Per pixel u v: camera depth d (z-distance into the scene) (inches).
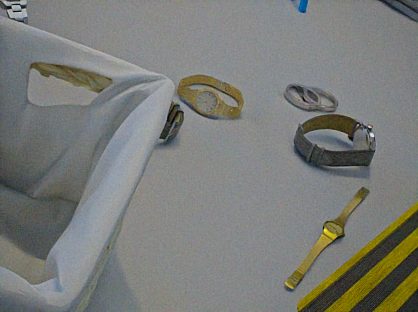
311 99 33.87
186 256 24.06
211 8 39.00
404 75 39.37
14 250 21.39
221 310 22.66
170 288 22.77
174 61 33.59
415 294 25.64
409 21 45.64
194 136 29.45
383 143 33.21
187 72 33.16
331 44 39.75
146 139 18.52
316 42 39.41
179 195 26.36
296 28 40.07
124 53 32.90
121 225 22.08
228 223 25.93
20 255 21.36
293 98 33.44
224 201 26.81
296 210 27.60
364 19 43.80
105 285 22.12
